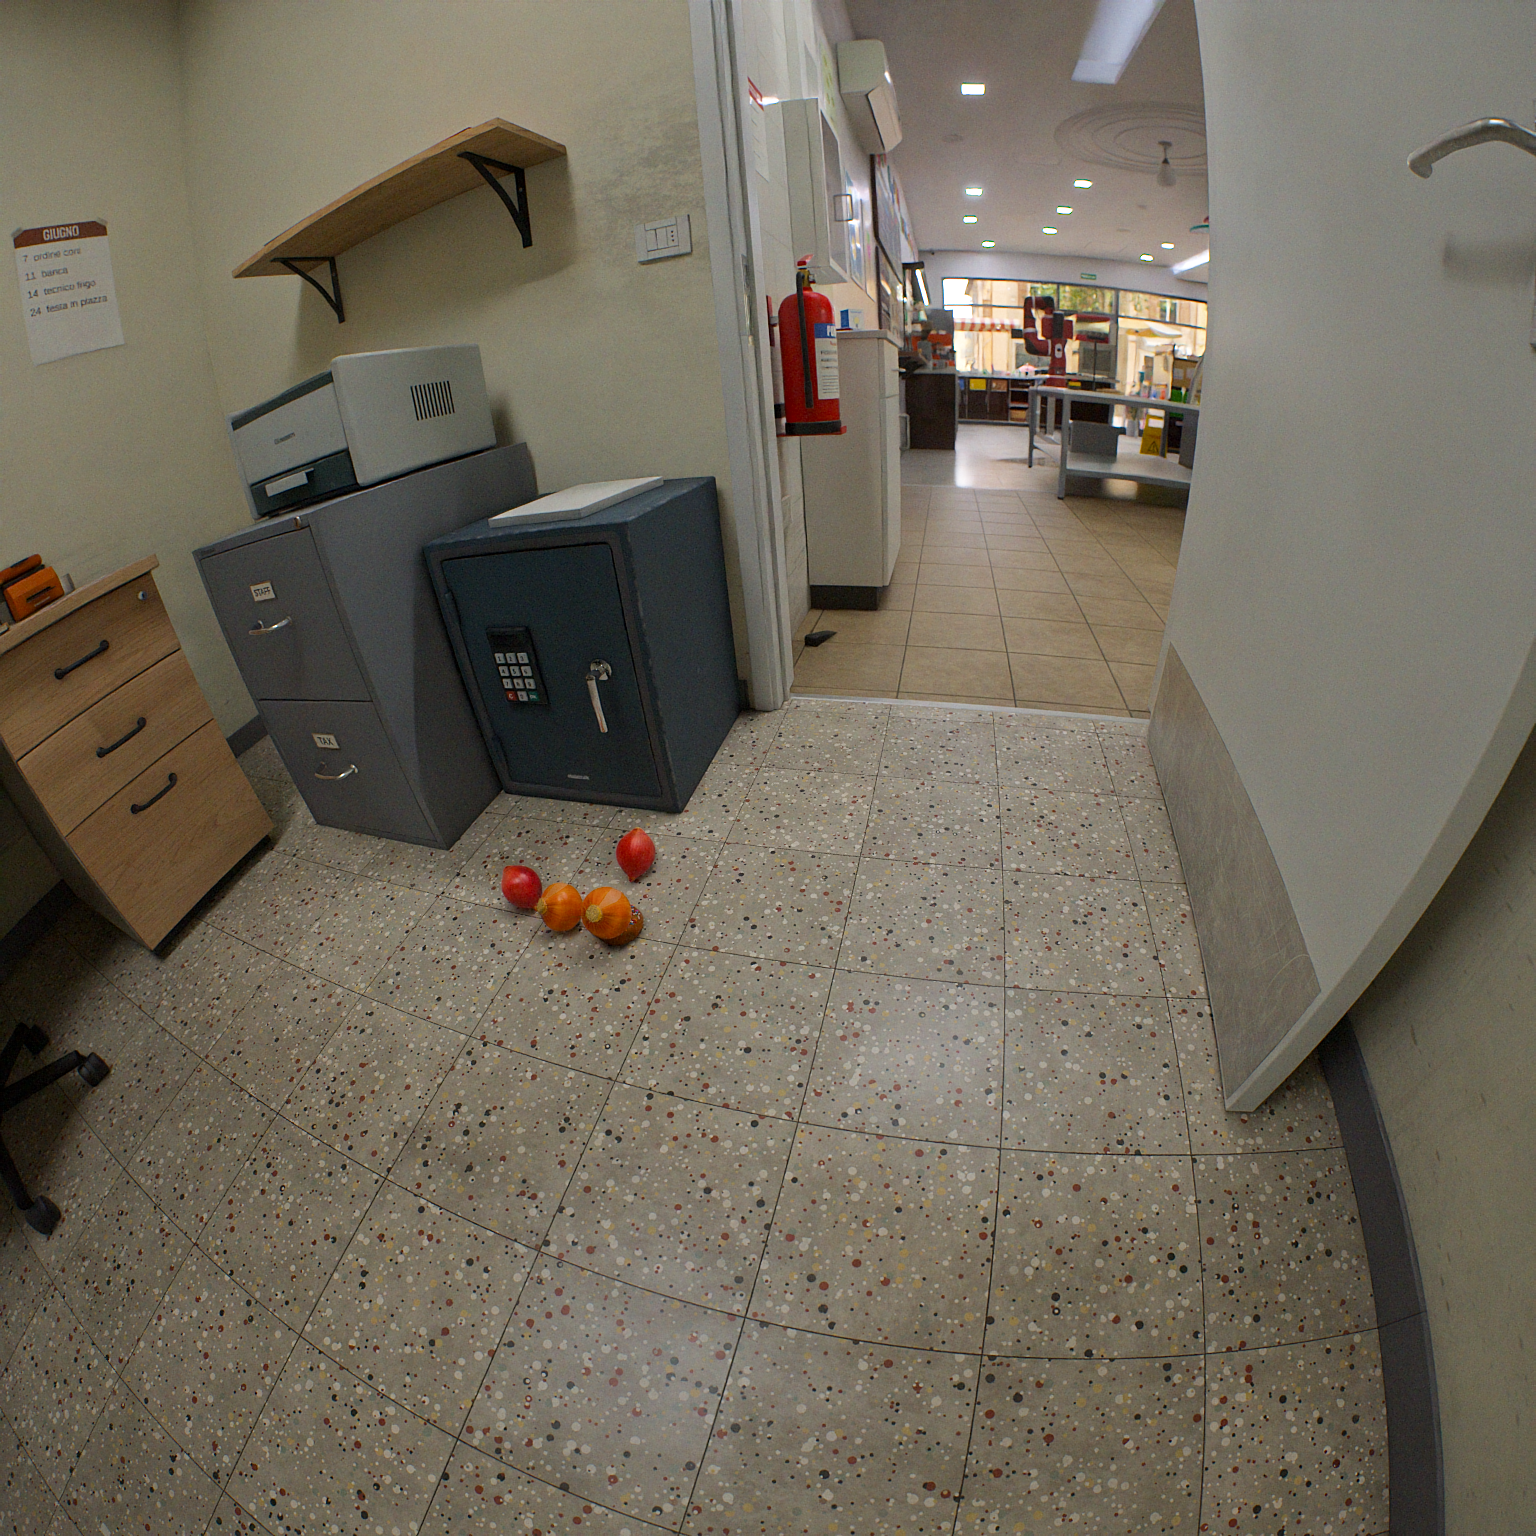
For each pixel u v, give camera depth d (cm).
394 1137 67.5
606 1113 72.3
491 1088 74.9
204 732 100.3
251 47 56.6
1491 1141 31.5
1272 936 61.5
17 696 58.3
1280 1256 46.0
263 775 150.3
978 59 230.9
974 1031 79.2
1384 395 38.0
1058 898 97.4
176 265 94.4
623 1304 52.2
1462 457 28.9
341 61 65.1
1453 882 46.2
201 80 59.8
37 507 82.0
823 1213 60.8
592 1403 42.7
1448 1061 41.2
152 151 65.9
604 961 93.5
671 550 105.9
